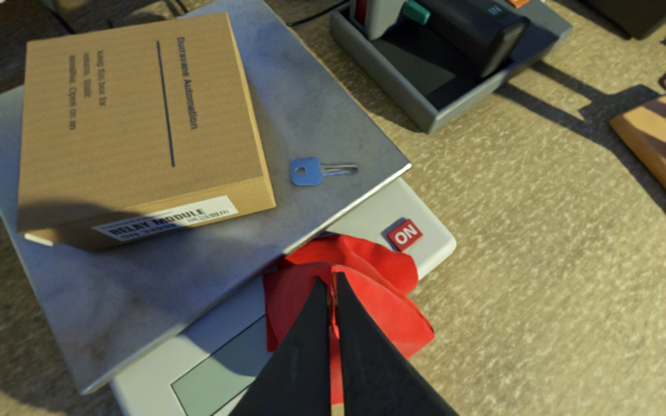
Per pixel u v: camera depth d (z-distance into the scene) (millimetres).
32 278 205
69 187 176
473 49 352
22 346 275
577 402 281
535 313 306
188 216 202
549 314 306
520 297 311
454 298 307
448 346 292
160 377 211
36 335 278
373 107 382
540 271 321
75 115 192
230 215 220
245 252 218
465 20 344
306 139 251
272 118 257
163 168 183
